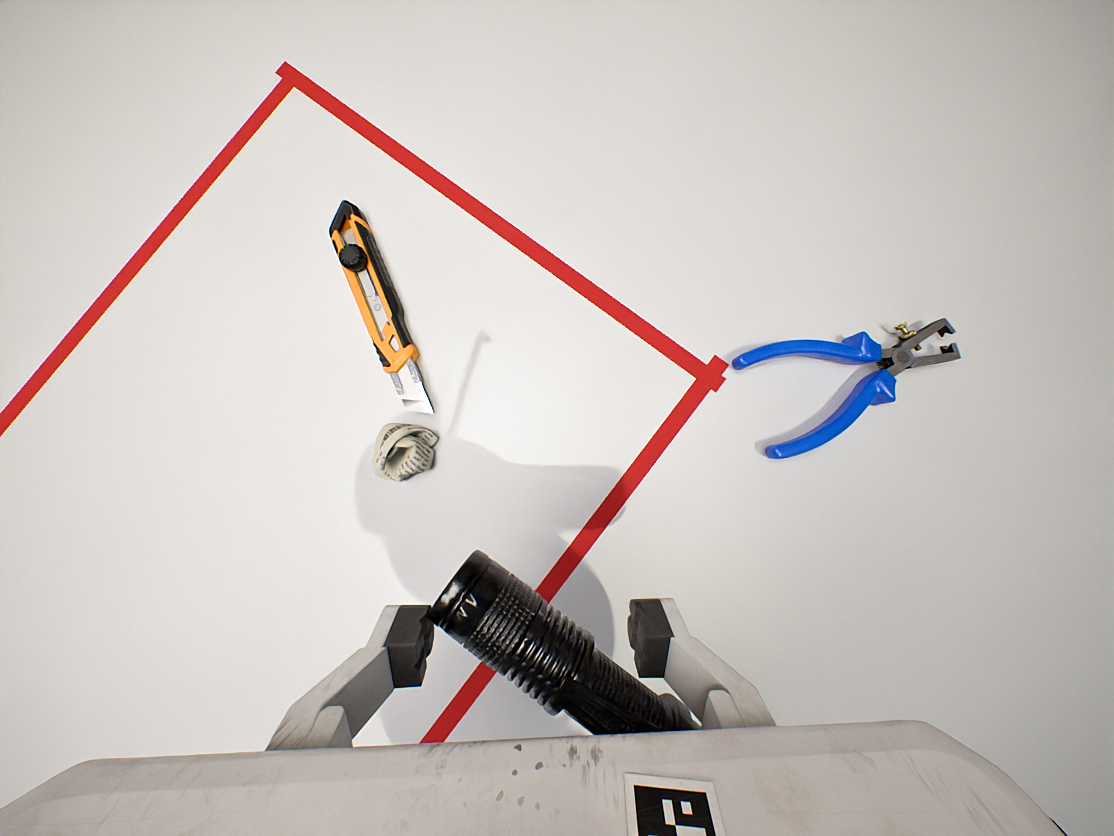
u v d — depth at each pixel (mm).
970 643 266
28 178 330
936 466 278
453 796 72
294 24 332
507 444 292
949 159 297
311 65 328
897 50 307
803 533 277
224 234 317
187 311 313
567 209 307
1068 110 297
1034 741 259
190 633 289
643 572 280
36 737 287
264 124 325
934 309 288
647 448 287
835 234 296
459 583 117
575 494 287
